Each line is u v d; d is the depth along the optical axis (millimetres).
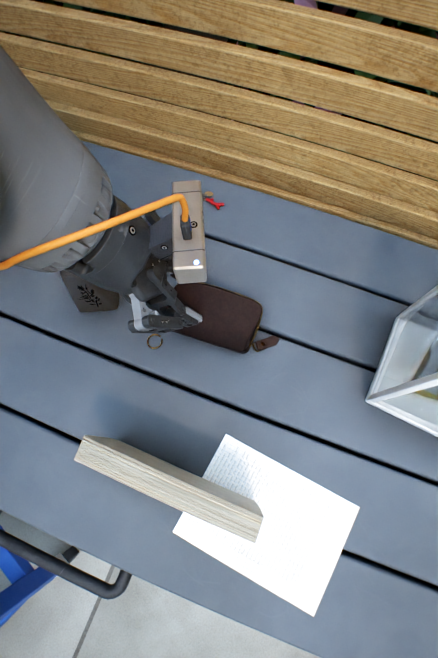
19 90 159
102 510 369
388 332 434
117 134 633
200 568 351
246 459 386
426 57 347
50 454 387
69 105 607
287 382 414
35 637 773
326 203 622
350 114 437
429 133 419
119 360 428
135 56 470
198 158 617
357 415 401
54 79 570
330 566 350
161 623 784
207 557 354
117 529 363
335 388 411
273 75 427
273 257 475
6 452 388
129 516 367
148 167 521
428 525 362
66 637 773
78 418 401
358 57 372
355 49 366
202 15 390
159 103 548
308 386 412
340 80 403
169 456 387
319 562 352
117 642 771
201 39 427
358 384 413
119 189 508
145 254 276
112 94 556
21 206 178
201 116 537
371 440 392
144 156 667
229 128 532
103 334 434
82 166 202
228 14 380
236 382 414
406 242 477
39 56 527
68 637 773
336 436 394
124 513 368
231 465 384
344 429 396
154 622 785
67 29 466
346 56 376
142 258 275
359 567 350
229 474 381
